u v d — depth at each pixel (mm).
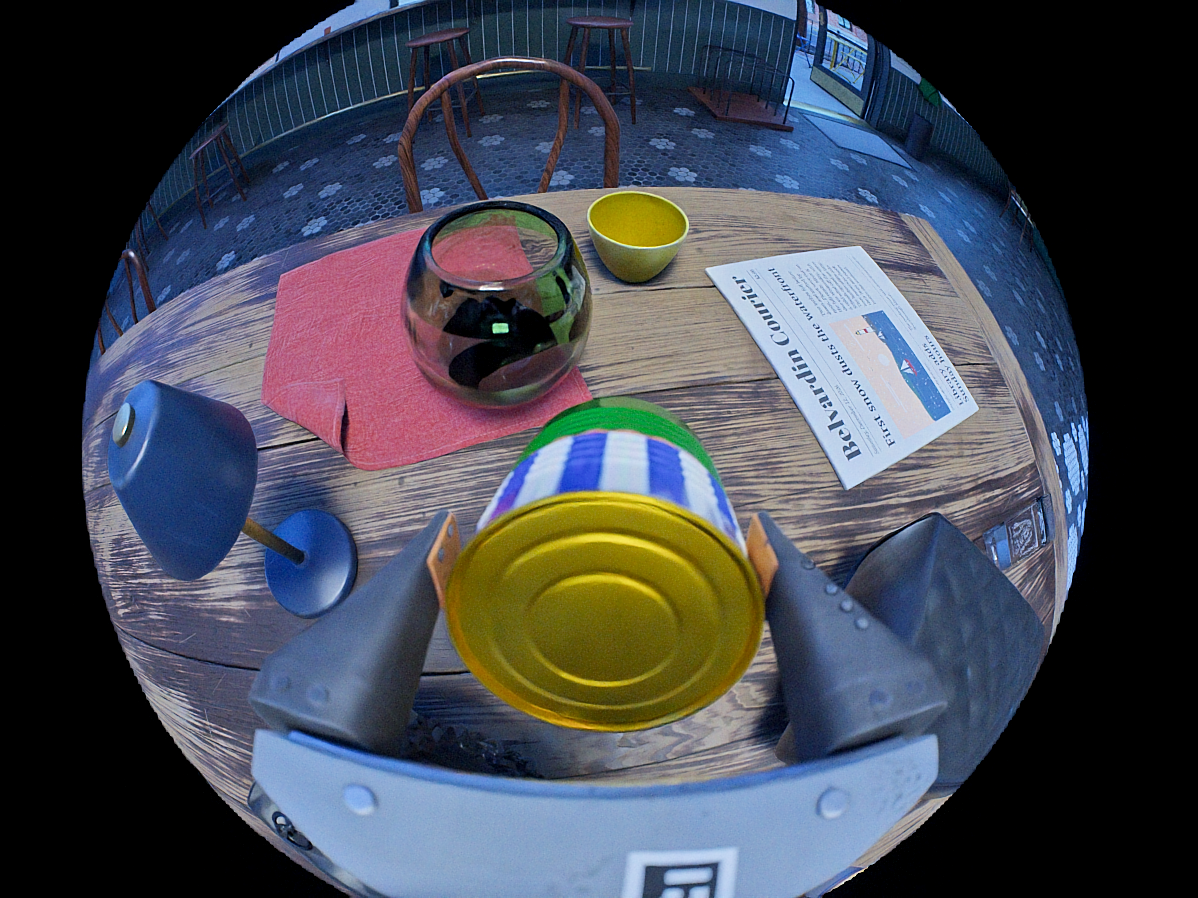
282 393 402
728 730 305
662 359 449
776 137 2177
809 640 89
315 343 455
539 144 1975
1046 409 1408
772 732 302
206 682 288
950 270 566
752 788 56
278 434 407
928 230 614
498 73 2087
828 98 2835
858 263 528
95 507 345
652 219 483
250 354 452
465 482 390
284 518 369
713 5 1745
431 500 383
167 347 466
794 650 94
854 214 597
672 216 464
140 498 140
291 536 347
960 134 2225
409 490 386
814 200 602
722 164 1943
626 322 468
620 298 483
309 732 72
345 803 51
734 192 590
